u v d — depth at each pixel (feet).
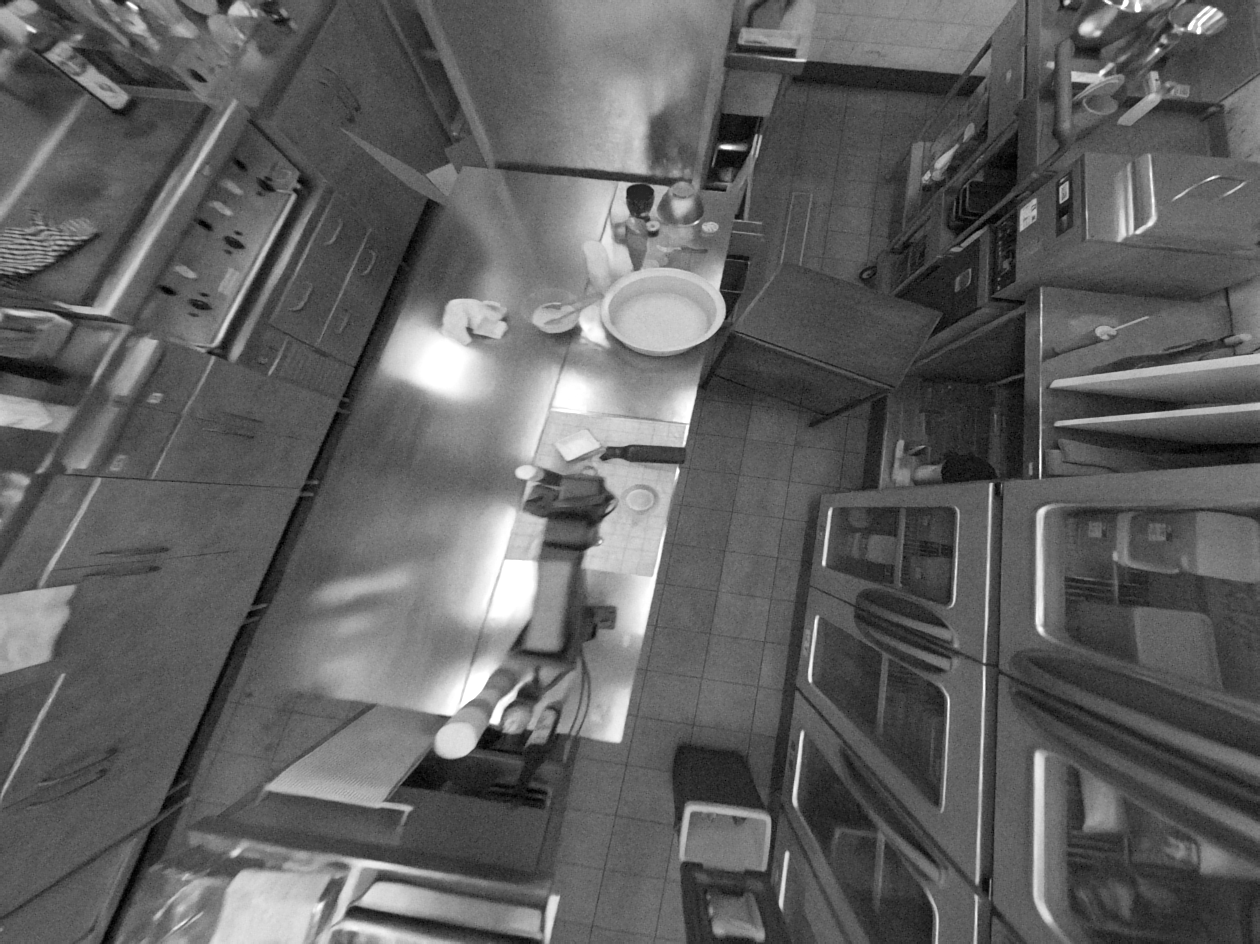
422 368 2.978
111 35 3.645
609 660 2.505
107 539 3.265
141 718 3.850
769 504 5.327
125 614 3.504
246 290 3.856
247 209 3.880
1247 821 1.214
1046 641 1.989
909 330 3.863
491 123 3.043
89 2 3.456
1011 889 1.888
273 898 2.069
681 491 5.377
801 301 3.946
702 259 3.178
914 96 6.946
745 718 4.743
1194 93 3.533
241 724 4.770
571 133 3.037
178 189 3.281
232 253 3.818
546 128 3.024
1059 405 2.871
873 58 6.564
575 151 3.190
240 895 2.073
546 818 2.785
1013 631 2.163
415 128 5.472
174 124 3.459
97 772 3.595
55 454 2.869
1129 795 1.545
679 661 4.892
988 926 2.004
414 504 2.742
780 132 6.786
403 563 2.652
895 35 6.228
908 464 4.774
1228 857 1.299
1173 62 3.619
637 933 4.277
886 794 2.771
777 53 3.683
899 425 4.887
